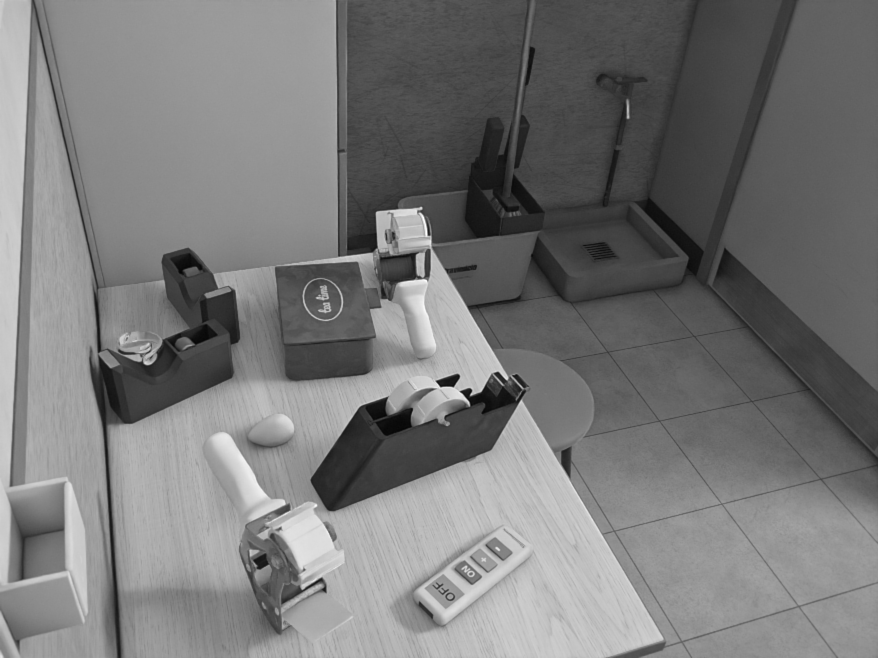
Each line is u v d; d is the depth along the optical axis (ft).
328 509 3.555
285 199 4.898
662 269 9.117
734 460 7.356
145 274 4.893
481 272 8.466
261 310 4.570
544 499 3.689
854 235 7.308
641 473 7.160
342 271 4.460
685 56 9.123
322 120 4.677
